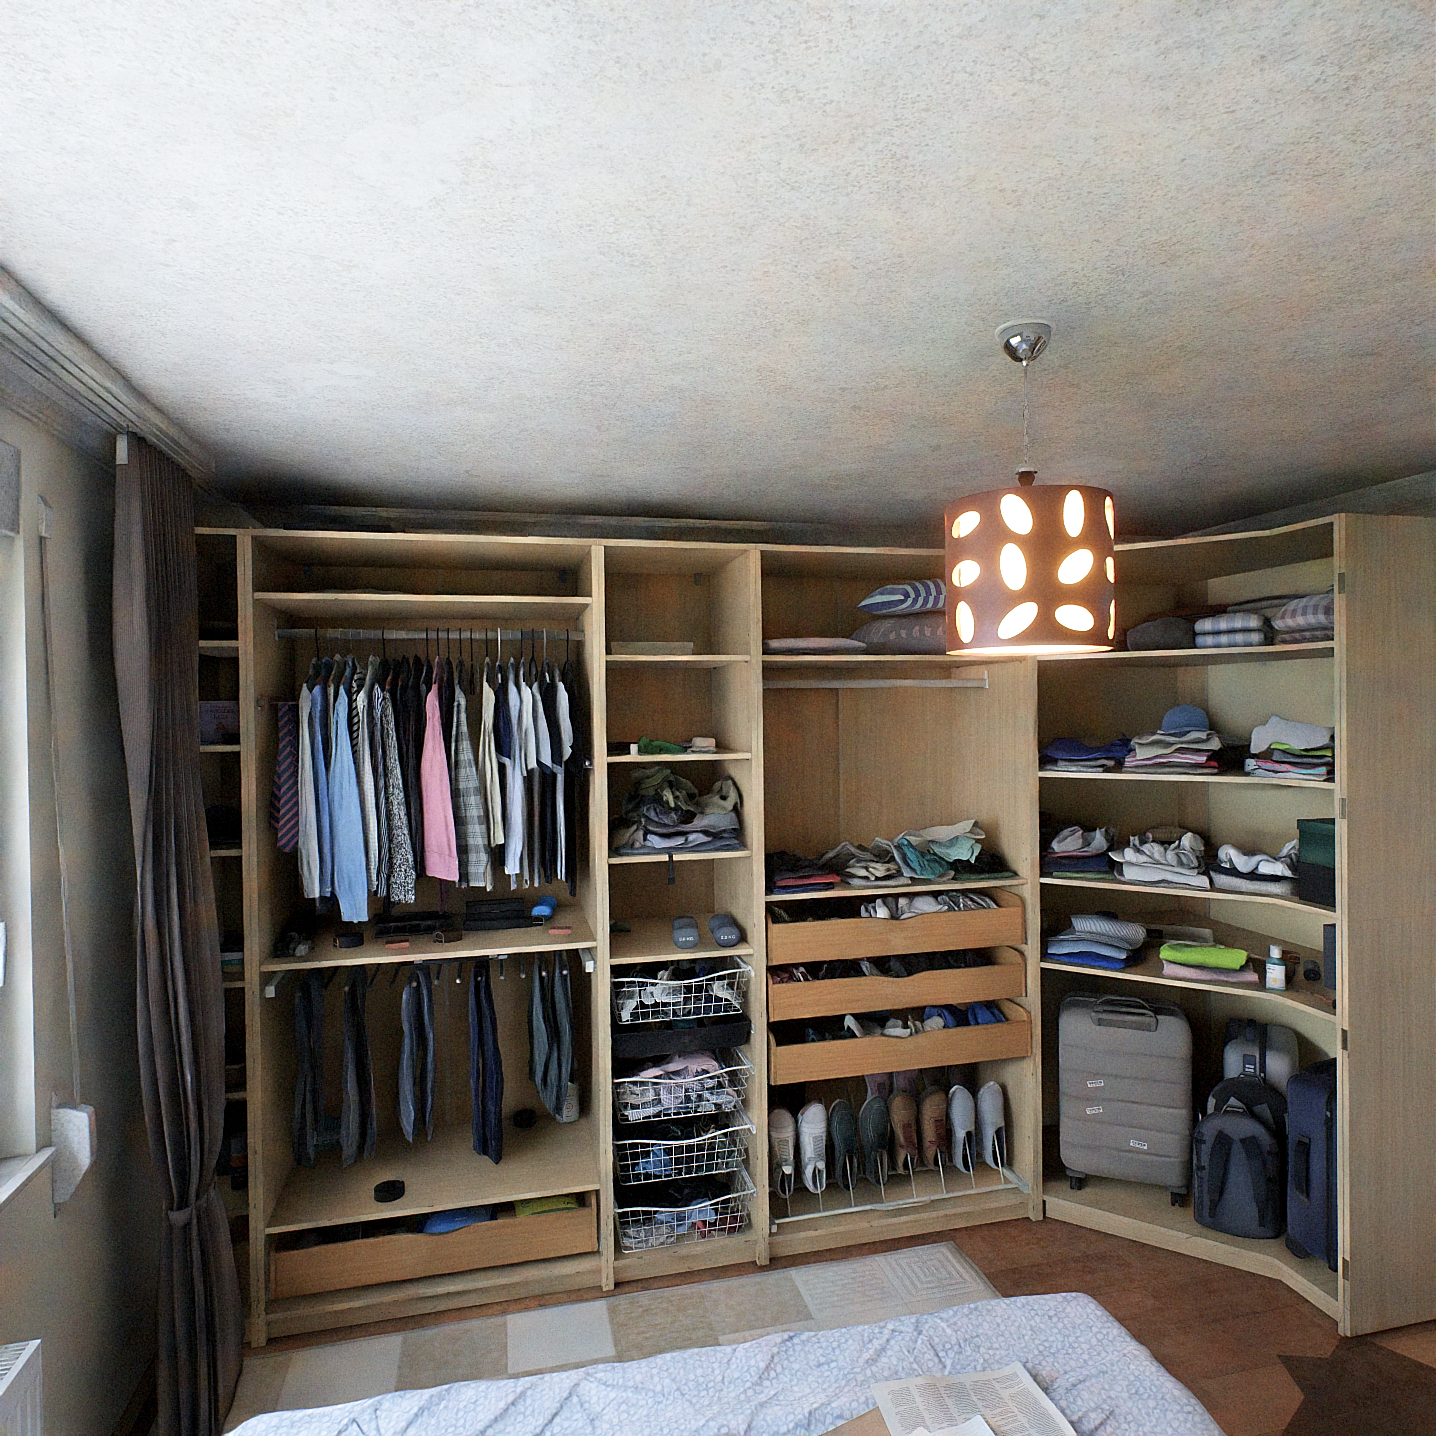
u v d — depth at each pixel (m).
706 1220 3.056
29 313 1.551
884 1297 2.856
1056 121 1.131
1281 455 2.686
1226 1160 3.024
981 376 2.007
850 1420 1.526
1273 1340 2.649
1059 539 1.611
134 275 1.496
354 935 2.909
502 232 1.377
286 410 2.174
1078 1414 1.534
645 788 3.092
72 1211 2.088
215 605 3.128
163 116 1.100
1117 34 0.985
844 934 3.112
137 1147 2.465
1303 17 0.964
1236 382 2.065
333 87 1.052
